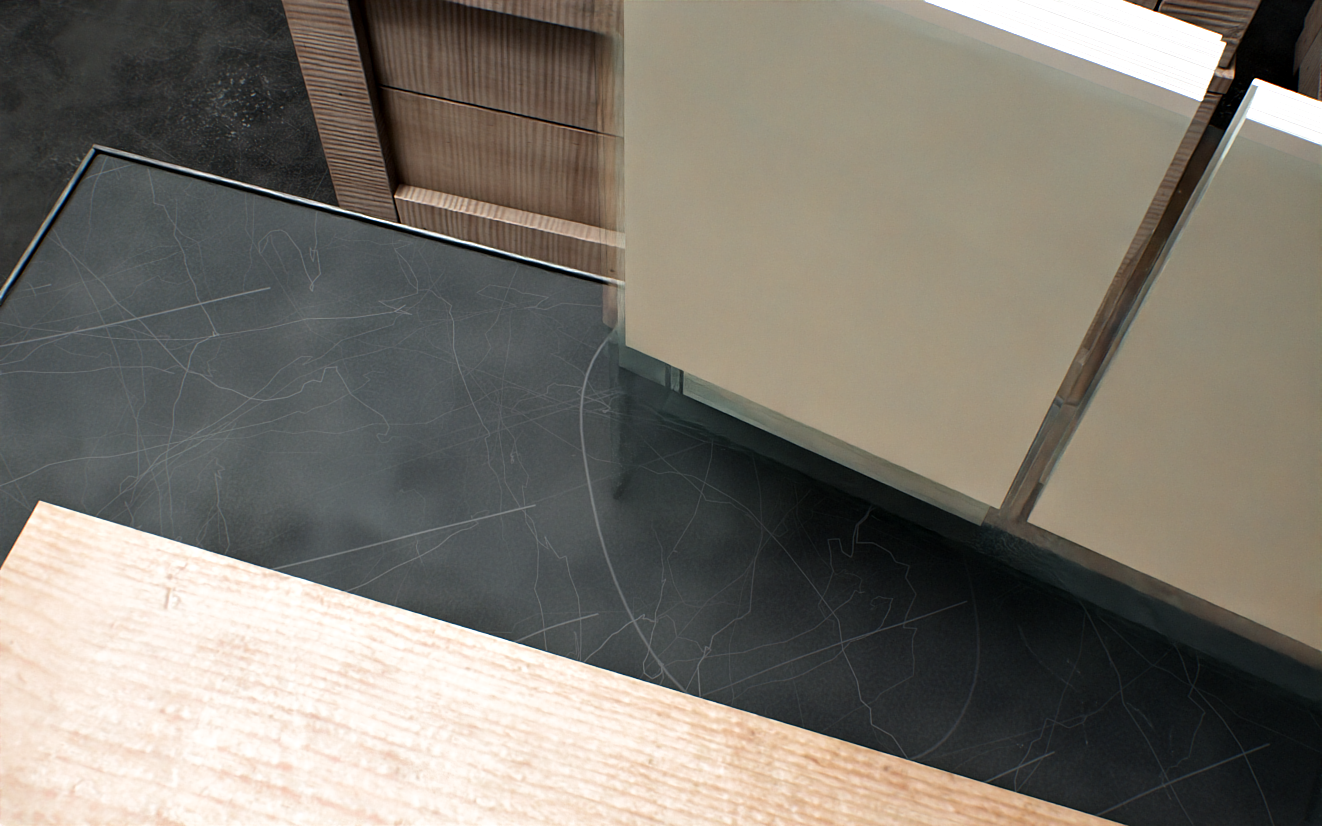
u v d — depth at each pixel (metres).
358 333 0.473
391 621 0.421
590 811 0.394
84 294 0.479
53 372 0.465
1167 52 0.228
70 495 0.443
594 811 0.394
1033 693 0.415
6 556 0.433
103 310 0.476
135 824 0.392
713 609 0.427
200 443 0.452
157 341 0.471
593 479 0.447
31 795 0.395
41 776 0.398
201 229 0.493
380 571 0.432
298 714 0.407
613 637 0.422
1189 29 0.230
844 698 0.414
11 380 0.463
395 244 0.490
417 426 0.456
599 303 0.479
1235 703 0.414
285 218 0.495
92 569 0.428
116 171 0.504
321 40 1.341
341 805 0.395
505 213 1.513
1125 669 0.418
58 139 1.670
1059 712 0.412
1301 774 0.404
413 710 0.408
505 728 0.405
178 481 0.446
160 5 1.774
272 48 1.741
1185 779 0.403
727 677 0.416
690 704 0.409
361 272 0.484
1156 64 0.226
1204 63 0.227
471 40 1.315
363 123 1.430
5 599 0.423
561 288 0.482
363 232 0.492
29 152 1.660
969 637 0.423
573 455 0.451
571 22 1.235
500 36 1.301
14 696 0.409
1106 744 0.408
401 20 1.317
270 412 0.458
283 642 0.417
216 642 0.417
